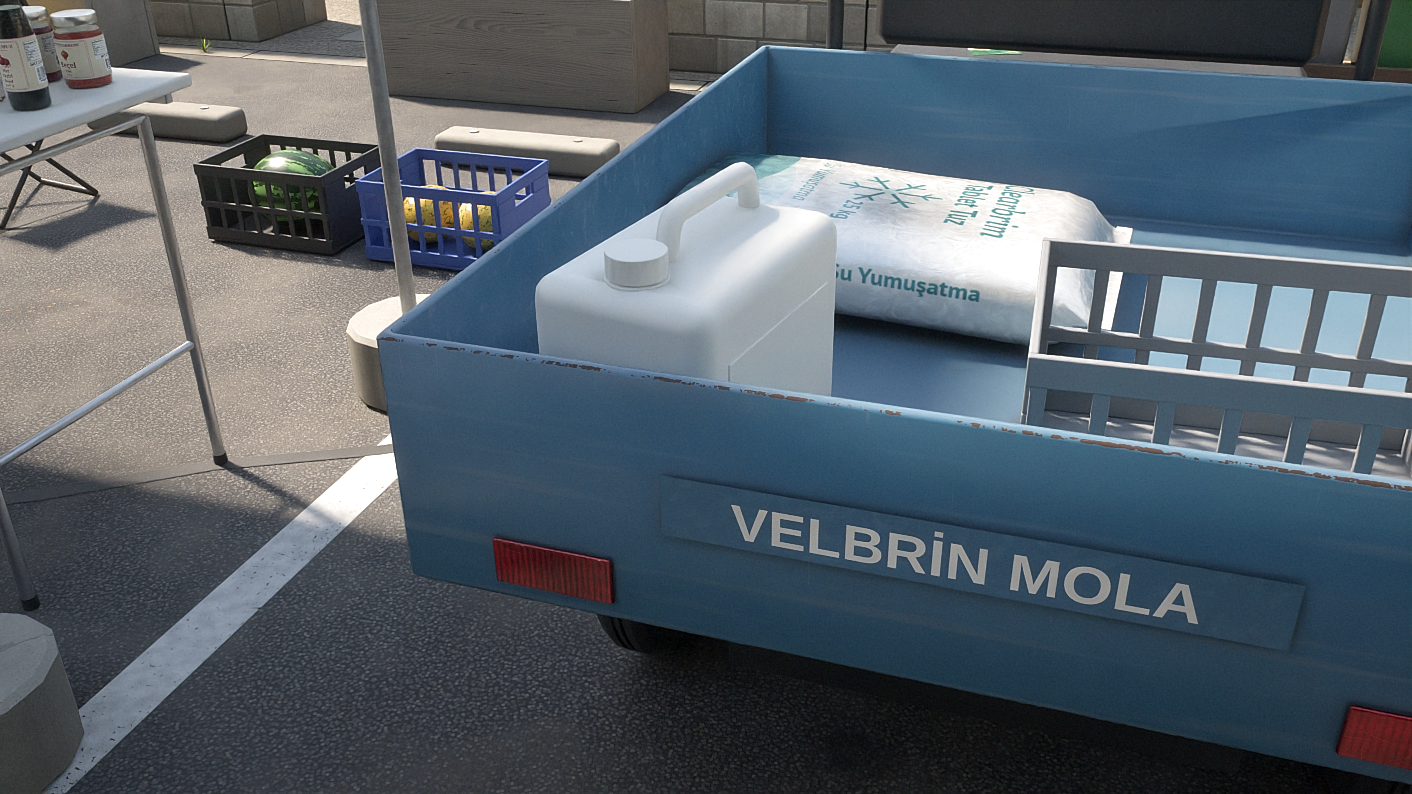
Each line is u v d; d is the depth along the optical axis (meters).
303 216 3.240
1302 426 1.035
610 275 1.098
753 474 1.018
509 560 1.145
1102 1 1.917
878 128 2.069
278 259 3.261
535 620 1.906
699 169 1.824
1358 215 1.883
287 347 2.785
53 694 1.603
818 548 1.023
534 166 3.278
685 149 1.754
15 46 1.807
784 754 1.647
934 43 2.043
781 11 4.773
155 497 2.237
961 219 1.644
